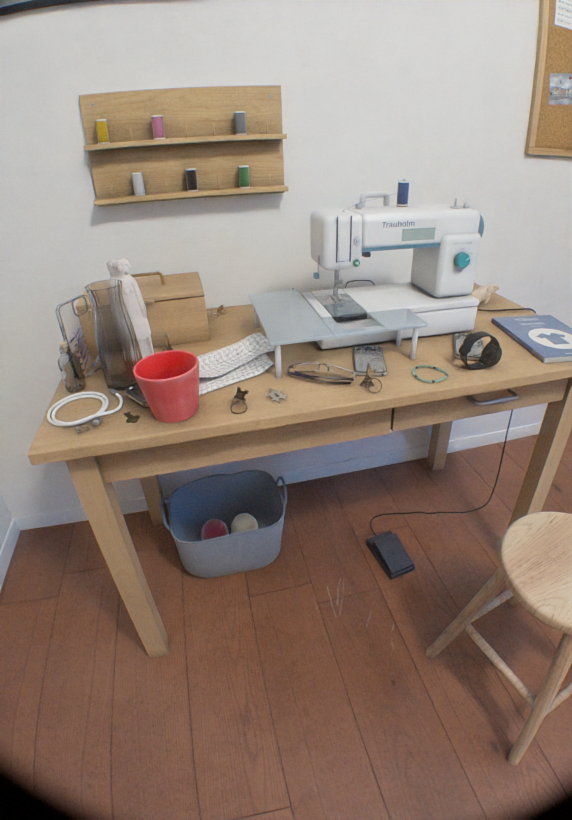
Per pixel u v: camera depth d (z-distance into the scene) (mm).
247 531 1192
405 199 954
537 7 1042
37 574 1287
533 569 783
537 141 1228
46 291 1111
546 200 1345
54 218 1033
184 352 753
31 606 1187
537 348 928
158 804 769
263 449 836
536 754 828
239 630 1142
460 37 1049
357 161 1152
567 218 1397
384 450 1696
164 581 1279
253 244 1192
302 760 860
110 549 851
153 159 1017
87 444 684
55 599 1212
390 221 891
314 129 1086
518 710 924
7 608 1175
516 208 1334
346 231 879
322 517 1497
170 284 1023
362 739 897
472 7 1015
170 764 847
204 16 904
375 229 892
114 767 831
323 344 953
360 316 941
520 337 980
